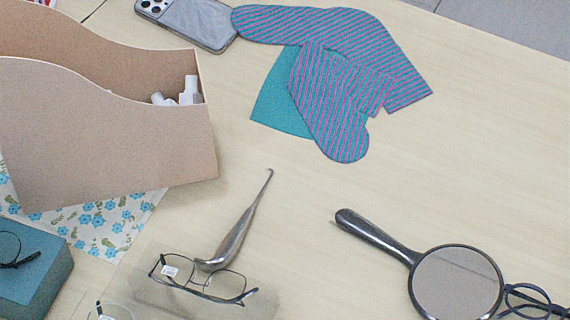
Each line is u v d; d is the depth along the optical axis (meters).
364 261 1.821
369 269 1.814
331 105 1.951
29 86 1.676
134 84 1.851
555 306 1.749
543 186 1.869
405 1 3.213
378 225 1.849
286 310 1.788
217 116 1.956
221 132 1.941
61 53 1.775
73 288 1.821
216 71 1.998
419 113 1.942
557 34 3.141
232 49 2.018
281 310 1.789
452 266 1.799
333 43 2.010
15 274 1.767
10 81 1.662
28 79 1.665
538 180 1.874
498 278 1.787
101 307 1.648
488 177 1.881
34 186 1.835
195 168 1.873
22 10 1.700
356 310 1.784
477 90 1.958
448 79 1.970
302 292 1.801
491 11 3.185
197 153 1.847
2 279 1.764
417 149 1.910
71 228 1.869
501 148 1.904
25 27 1.725
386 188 1.879
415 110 1.945
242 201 1.879
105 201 1.889
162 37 2.036
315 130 1.931
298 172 1.899
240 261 1.830
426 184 1.879
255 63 2.002
